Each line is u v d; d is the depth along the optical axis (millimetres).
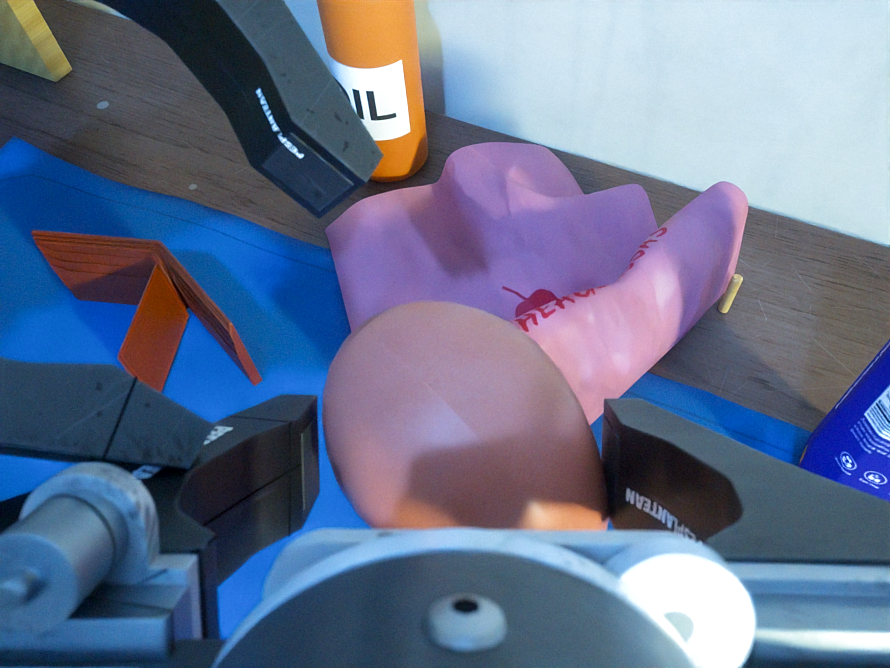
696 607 72
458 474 144
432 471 145
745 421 368
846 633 85
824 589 93
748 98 425
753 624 72
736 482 122
